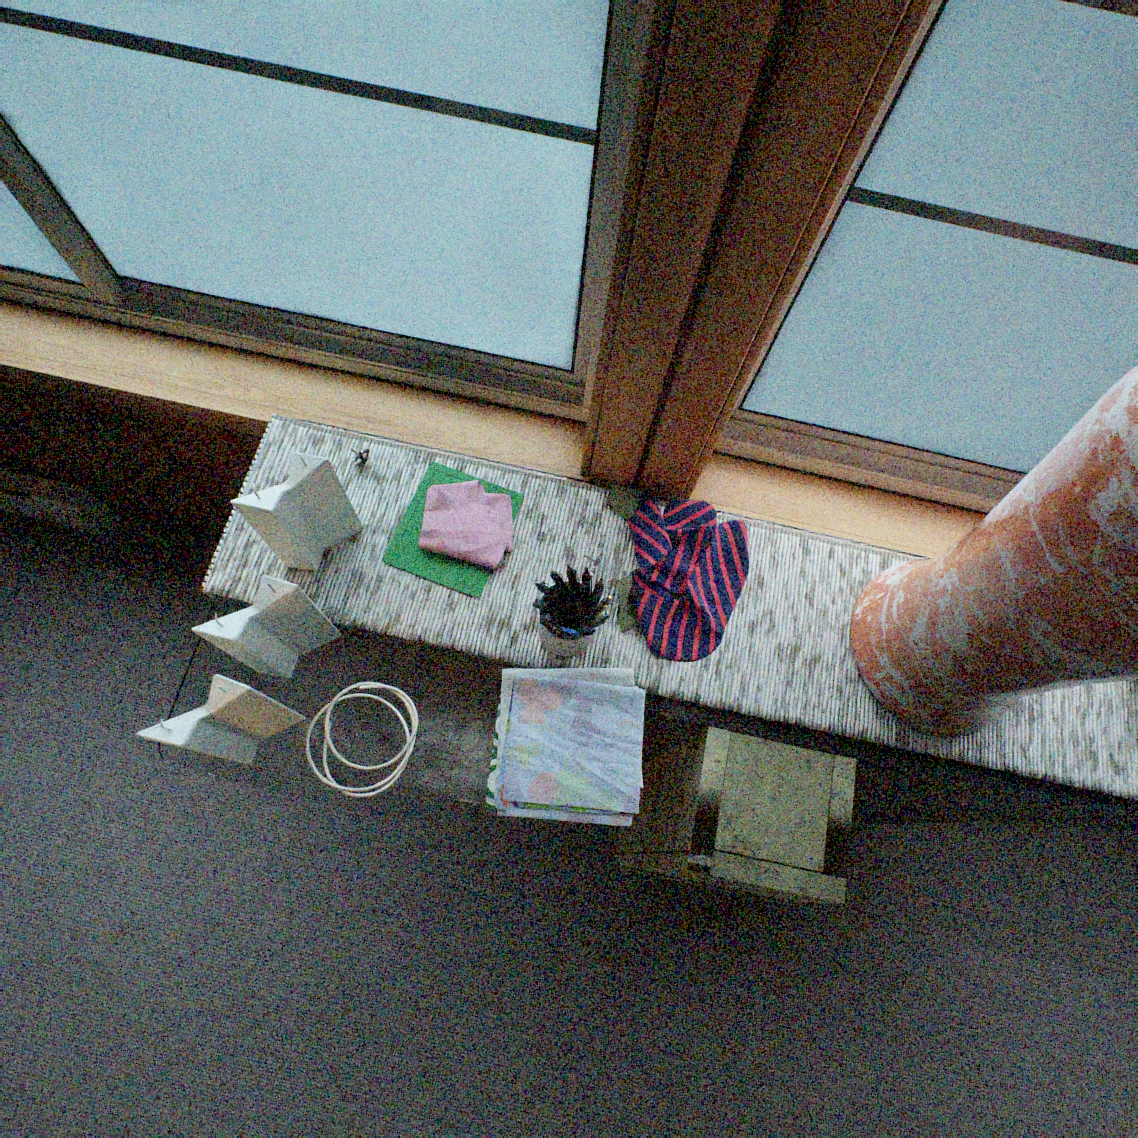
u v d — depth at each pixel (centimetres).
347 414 112.0
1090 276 75.3
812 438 111.4
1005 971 157.7
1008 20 55.7
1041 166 65.7
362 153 80.5
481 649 96.3
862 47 46.0
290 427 104.6
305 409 111.8
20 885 151.6
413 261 95.1
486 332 105.9
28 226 99.0
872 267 80.3
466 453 111.0
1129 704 99.2
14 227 99.9
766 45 47.1
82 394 118.1
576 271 90.7
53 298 112.4
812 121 51.0
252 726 84.0
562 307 97.5
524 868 159.0
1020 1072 151.3
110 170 90.8
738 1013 151.9
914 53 58.9
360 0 64.8
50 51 76.5
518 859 159.5
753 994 153.3
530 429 113.0
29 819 156.0
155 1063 142.7
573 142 73.8
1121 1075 152.3
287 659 91.0
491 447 111.6
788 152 53.4
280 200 89.7
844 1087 148.5
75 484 166.4
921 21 45.0
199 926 151.2
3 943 147.9
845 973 155.7
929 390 97.0
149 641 170.3
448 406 113.5
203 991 147.3
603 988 152.0
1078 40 56.0
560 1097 145.0
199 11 68.9
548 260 90.0
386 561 99.2
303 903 153.9
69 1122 138.7
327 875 156.0
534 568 100.5
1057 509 59.8
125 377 111.9
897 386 97.7
